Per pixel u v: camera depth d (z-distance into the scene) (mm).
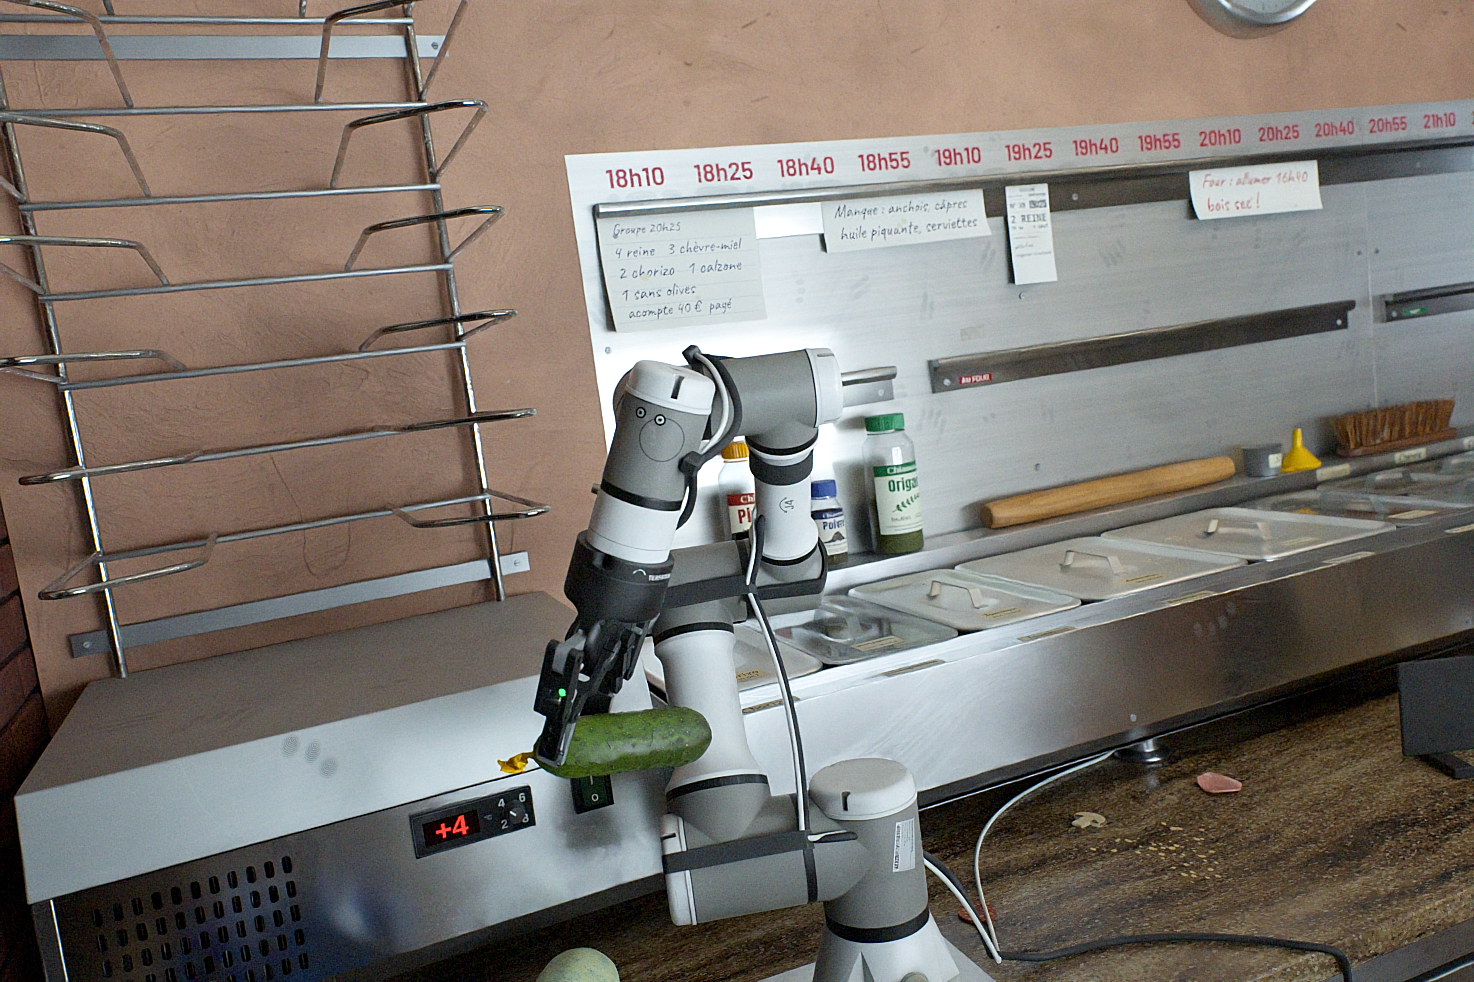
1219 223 1984
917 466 1781
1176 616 1392
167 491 1378
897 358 1754
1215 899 1117
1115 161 1890
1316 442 2105
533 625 1335
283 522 1430
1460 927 1126
